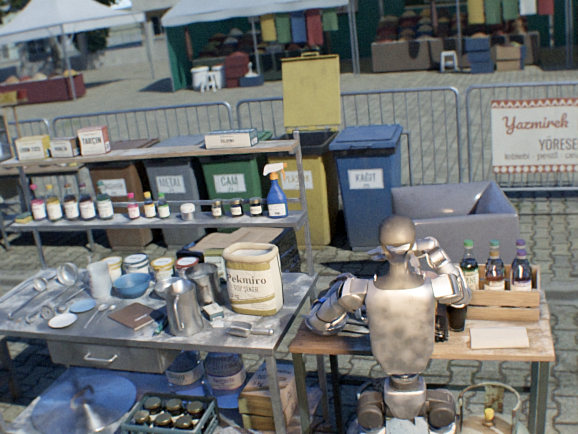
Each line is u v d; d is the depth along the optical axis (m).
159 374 3.760
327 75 5.450
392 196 4.213
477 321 2.339
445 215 4.090
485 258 3.598
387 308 1.890
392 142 4.765
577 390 3.114
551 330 3.703
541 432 2.168
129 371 3.826
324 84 5.466
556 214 5.467
